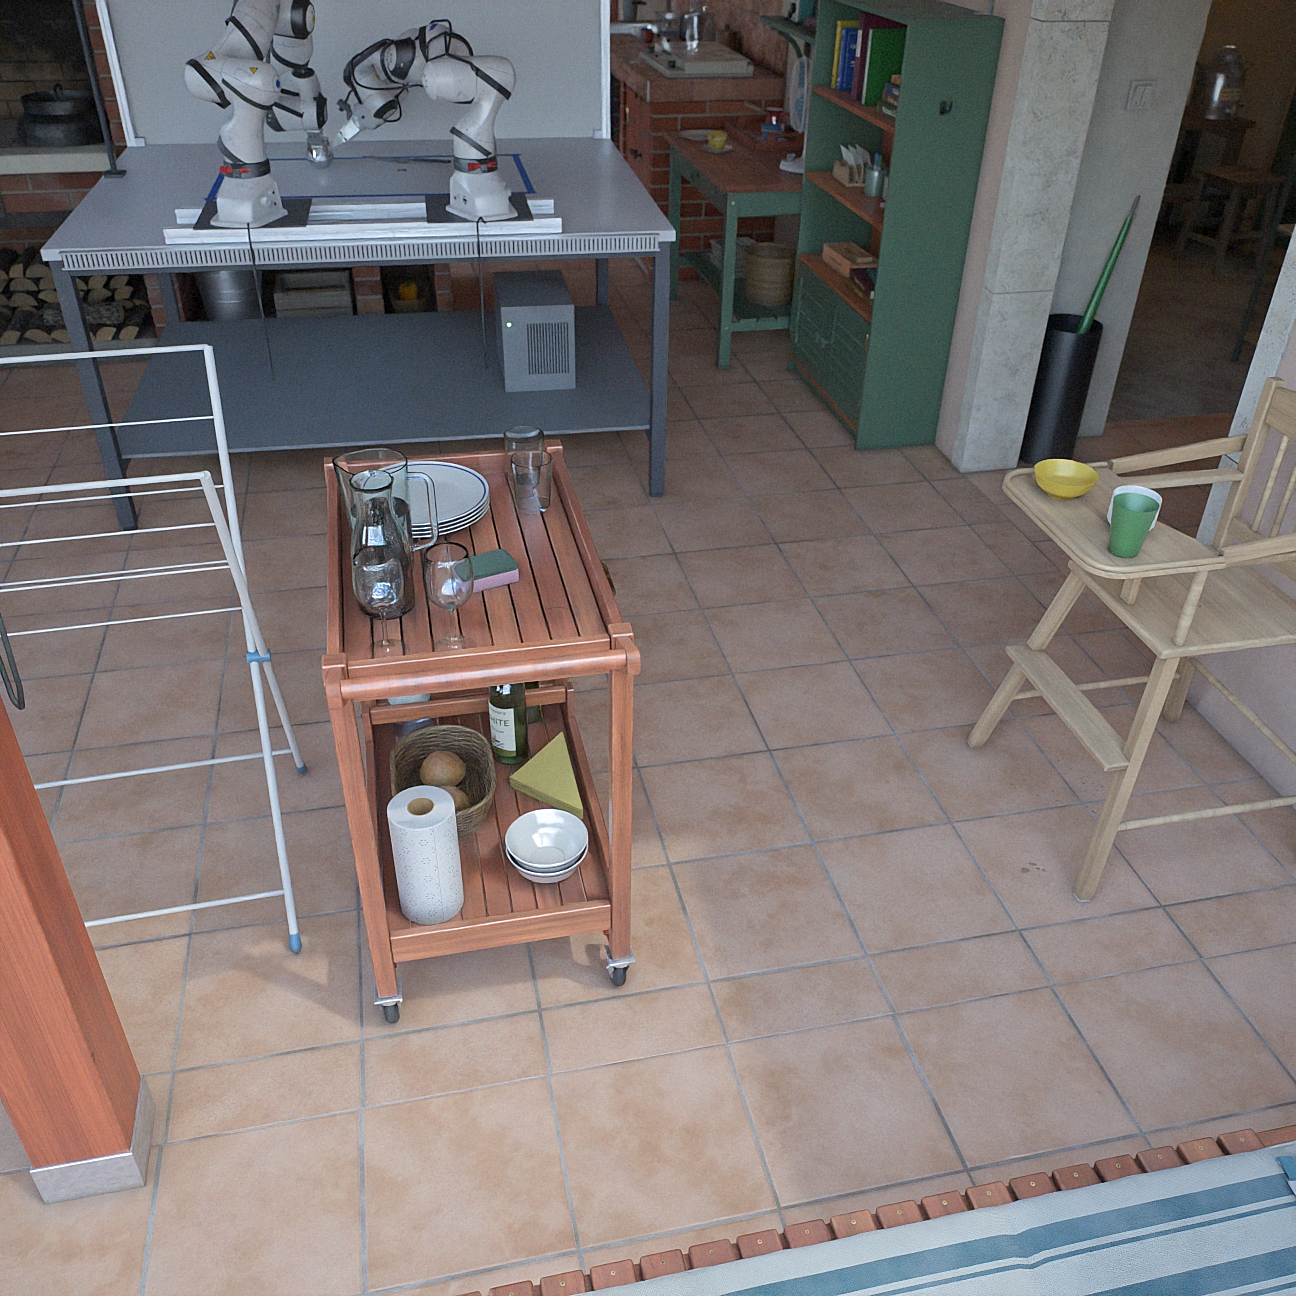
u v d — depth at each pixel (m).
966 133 3.654
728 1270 1.408
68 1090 1.725
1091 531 2.164
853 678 3.059
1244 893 2.453
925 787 2.710
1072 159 3.531
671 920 2.362
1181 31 3.593
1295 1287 1.401
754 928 2.349
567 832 2.205
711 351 4.996
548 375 3.976
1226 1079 2.081
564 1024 2.151
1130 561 2.075
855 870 2.487
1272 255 6.194
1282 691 2.669
